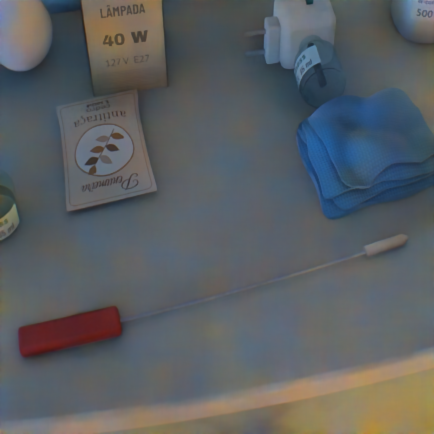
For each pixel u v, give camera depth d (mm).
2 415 417
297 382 435
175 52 651
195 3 699
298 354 448
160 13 579
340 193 521
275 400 440
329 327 461
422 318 462
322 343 453
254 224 521
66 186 539
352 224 519
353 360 443
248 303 475
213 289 483
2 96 613
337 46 653
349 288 481
